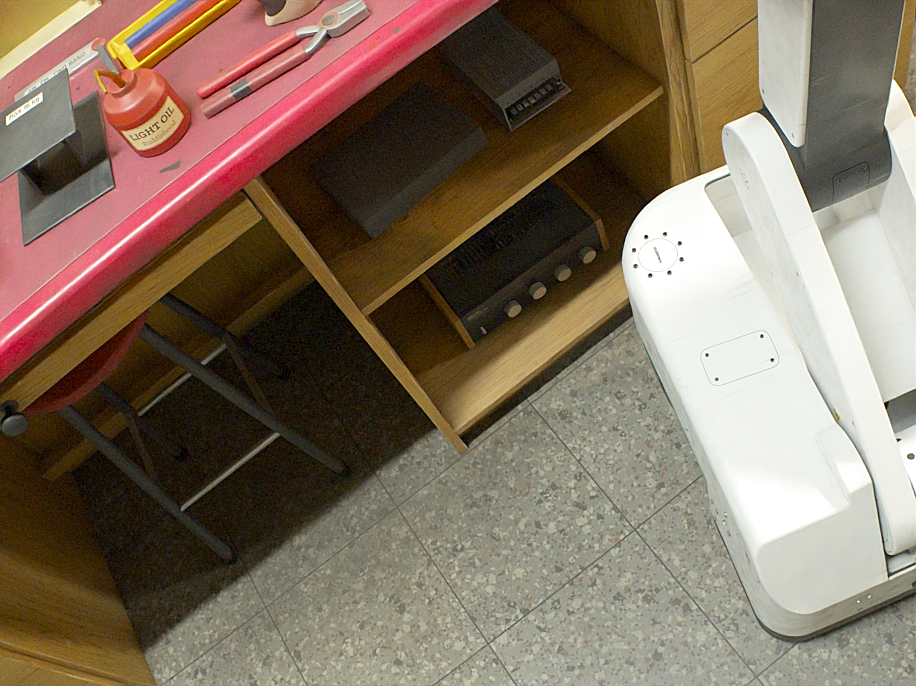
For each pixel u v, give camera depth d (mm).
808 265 934
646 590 1354
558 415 1544
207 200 842
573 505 1458
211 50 927
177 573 1624
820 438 995
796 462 1000
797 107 841
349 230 1266
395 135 1273
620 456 1473
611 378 1546
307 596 1523
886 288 1047
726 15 1134
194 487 1706
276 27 909
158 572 1638
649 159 1455
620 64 1262
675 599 1334
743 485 1007
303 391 1734
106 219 845
